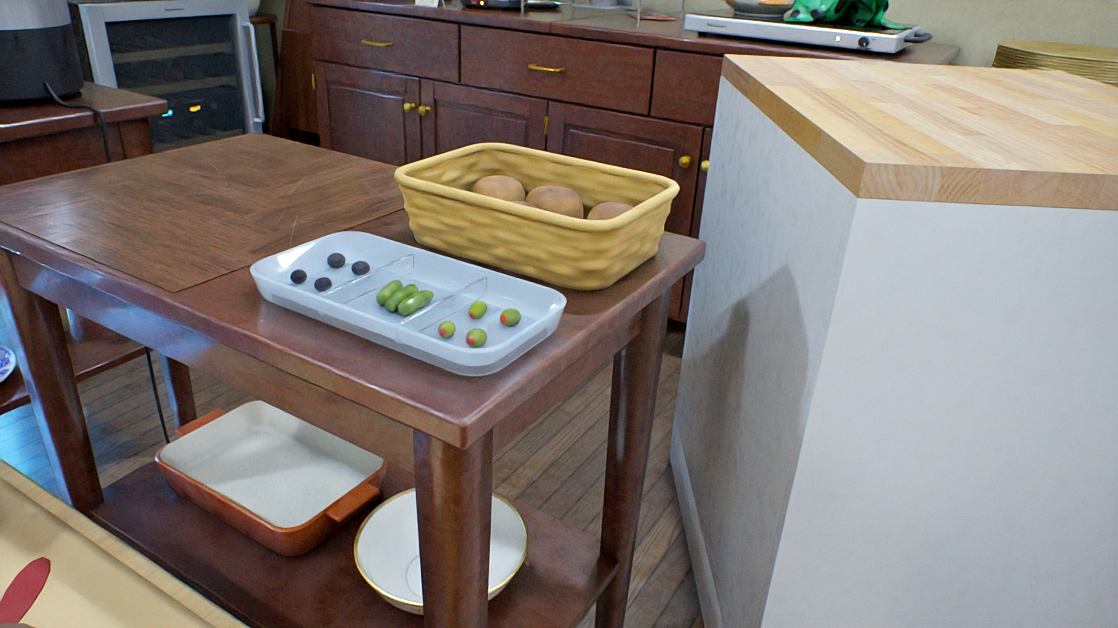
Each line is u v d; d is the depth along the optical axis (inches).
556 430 76.14
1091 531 38.72
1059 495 37.74
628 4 89.18
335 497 48.89
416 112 97.18
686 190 81.51
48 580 30.14
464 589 28.81
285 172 45.16
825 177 34.99
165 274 31.70
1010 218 31.55
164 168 44.72
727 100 55.55
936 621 41.50
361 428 28.74
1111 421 35.84
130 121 56.96
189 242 34.89
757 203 46.26
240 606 41.22
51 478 66.18
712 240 58.47
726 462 50.97
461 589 28.60
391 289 29.66
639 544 62.44
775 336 41.45
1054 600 40.78
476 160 40.18
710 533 54.68
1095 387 35.04
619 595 46.78
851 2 74.44
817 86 46.37
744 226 49.09
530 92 87.37
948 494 37.75
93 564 30.98
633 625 55.08
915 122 38.06
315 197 41.37
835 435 36.26
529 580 43.85
